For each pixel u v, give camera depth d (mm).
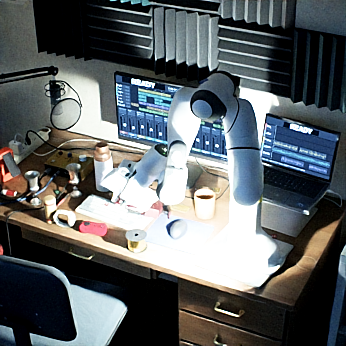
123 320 3573
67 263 3939
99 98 3444
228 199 3105
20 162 3376
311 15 2771
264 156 3056
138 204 2811
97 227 2927
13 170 3201
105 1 3124
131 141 3276
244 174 2501
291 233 2894
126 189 2783
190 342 2936
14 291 2553
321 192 2892
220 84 2432
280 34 2821
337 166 3052
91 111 3506
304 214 2997
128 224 2939
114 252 2833
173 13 3018
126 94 3157
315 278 2904
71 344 2798
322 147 2916
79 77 3435
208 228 2935
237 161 2505
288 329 2679
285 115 3044
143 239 2794
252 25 2872
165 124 3143
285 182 2953
